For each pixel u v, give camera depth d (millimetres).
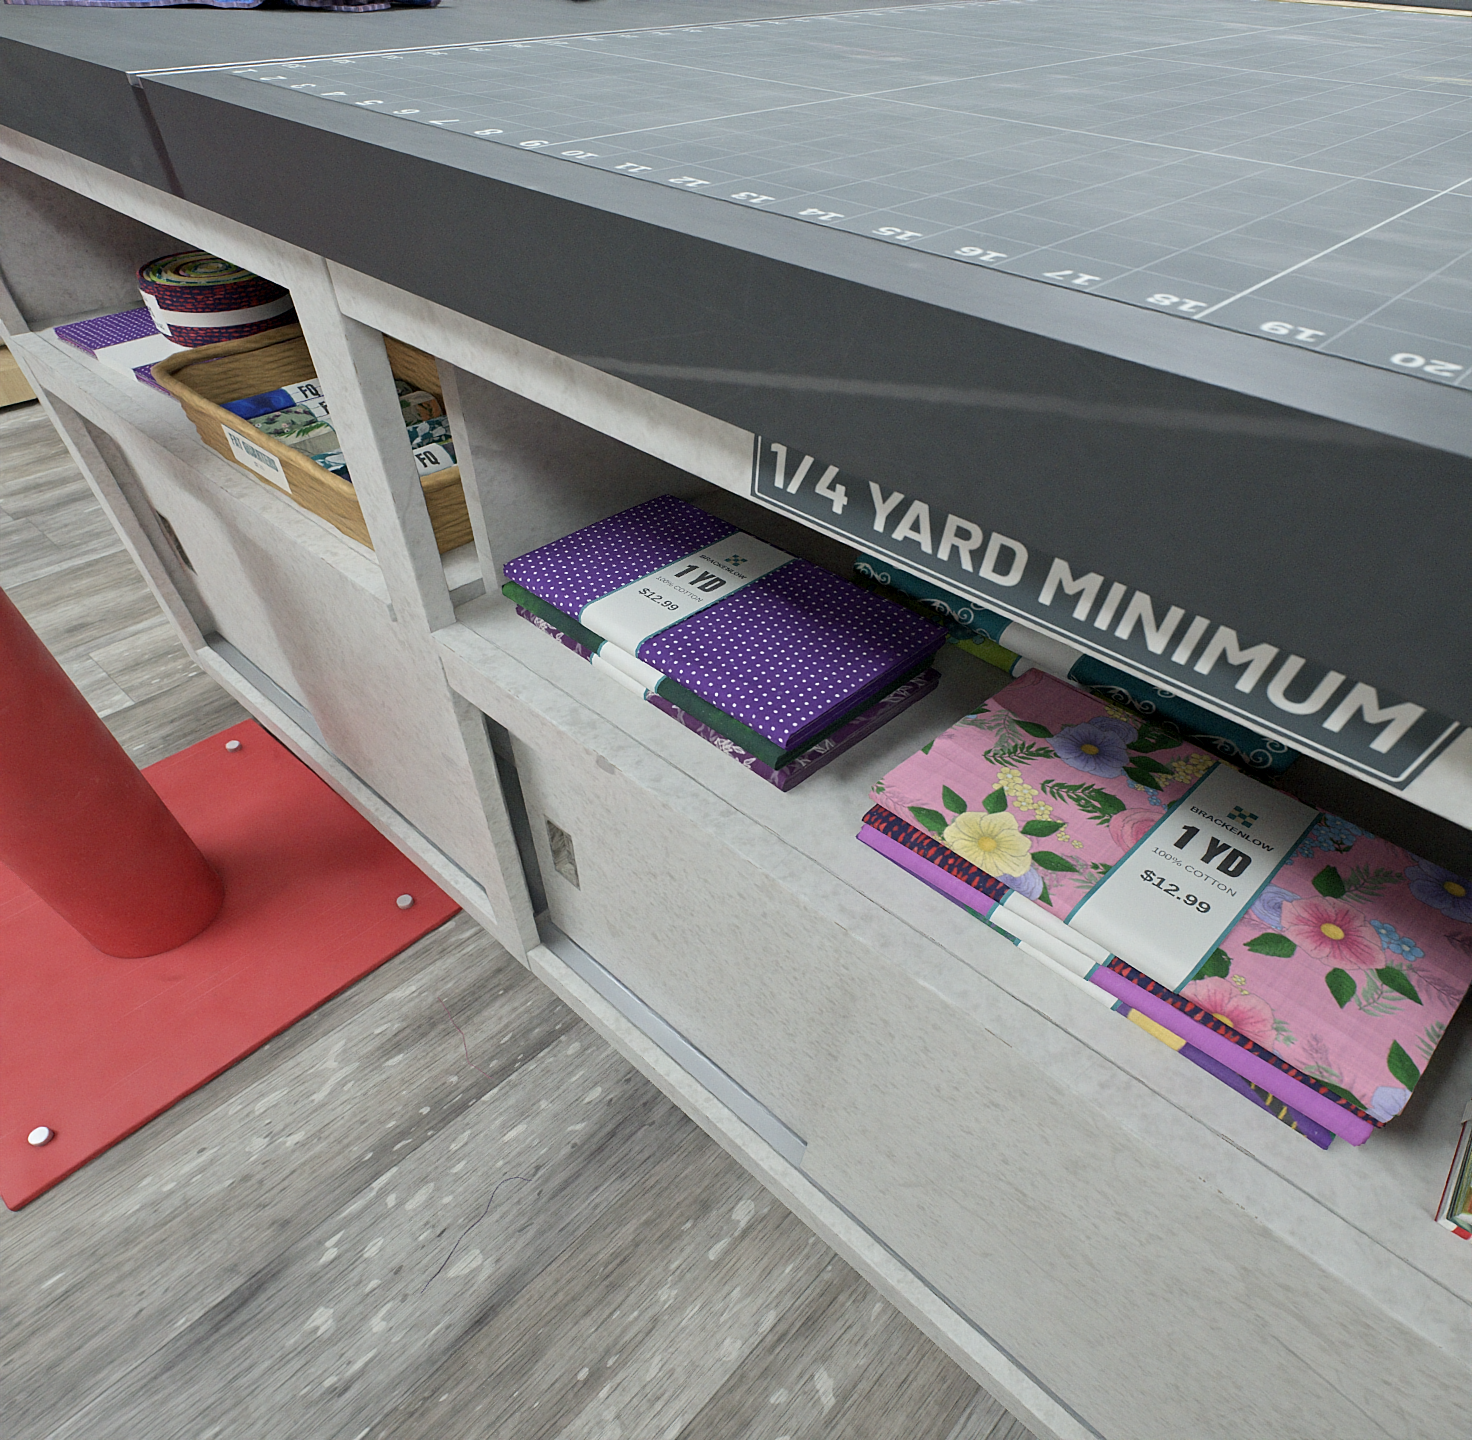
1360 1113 331
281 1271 827
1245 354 182
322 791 1242
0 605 748
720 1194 883
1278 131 352
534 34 517
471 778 704
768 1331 801
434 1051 985
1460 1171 339
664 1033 866
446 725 670
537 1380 771
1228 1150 351
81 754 848
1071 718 458
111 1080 941
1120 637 235
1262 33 597
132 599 1577
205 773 1262
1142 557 201
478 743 678
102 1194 872
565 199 259
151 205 500
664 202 258
